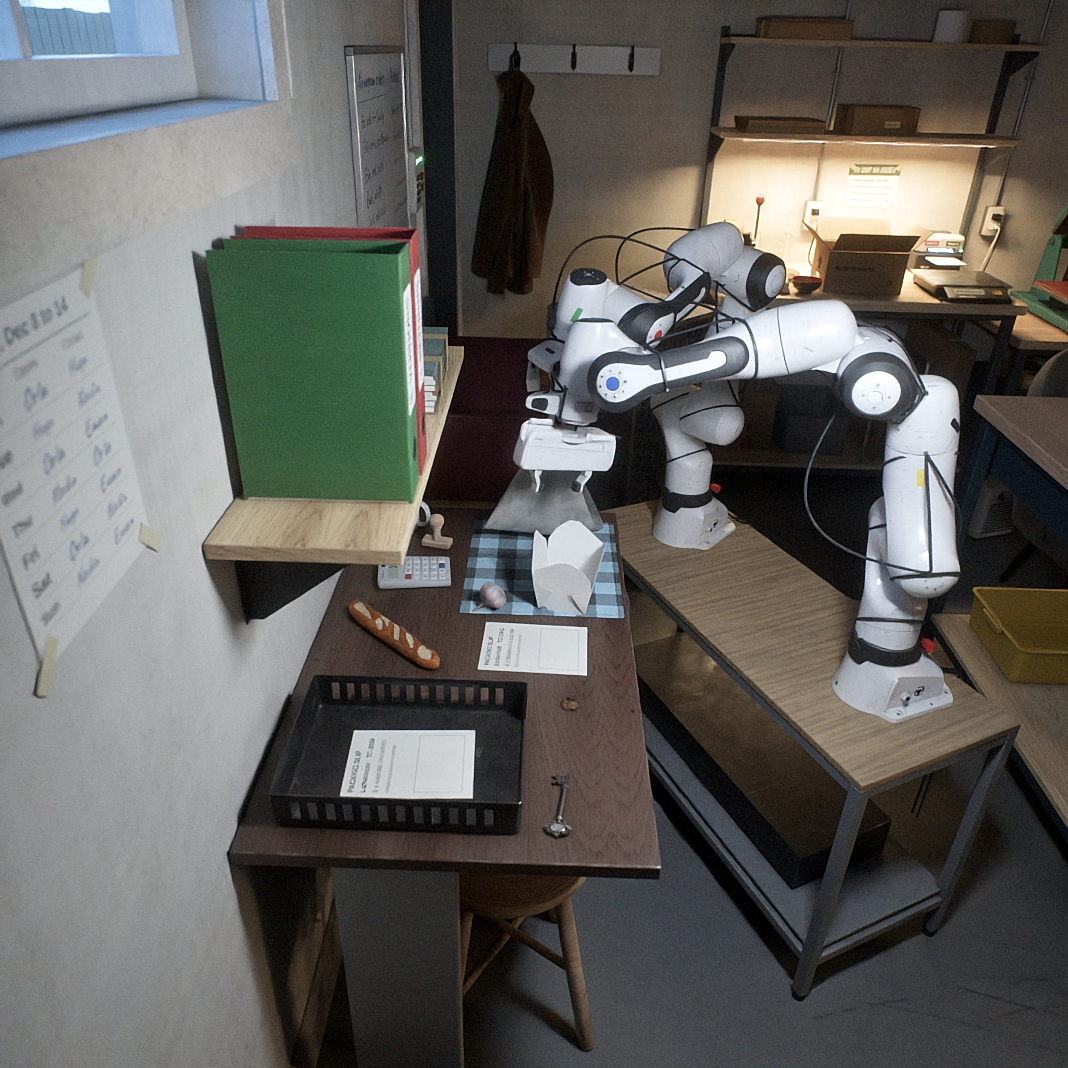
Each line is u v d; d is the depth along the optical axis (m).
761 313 1.380
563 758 1.312
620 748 1.334
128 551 0.842
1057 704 2.263
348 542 1.036
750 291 1.842
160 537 0.911
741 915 1.937
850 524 3.557
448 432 2.095
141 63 1.038
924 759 1.512
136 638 0.870
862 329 1.390
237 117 1.058
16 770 0.675
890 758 1.512
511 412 2.717
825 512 3.645
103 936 0.823
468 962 1.823
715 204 3.753
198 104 1.115
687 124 3.600
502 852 1.157
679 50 3.467
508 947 1.855
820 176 3.665
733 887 2.002
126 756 0.857
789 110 3.564
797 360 1.356
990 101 3.529
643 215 3.783
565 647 1.552
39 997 0.718
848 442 3.855
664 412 2.037
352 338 1.016
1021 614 2.559
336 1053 1.653
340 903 1.255
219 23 1.165
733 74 3.504
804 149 3.636
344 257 0.970
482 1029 1.700
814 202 3.701
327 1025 1.699
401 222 2.267
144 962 0.913
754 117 3.457
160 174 0.855
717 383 1.946
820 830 1.836
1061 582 3.202
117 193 0.771
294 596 1.179
